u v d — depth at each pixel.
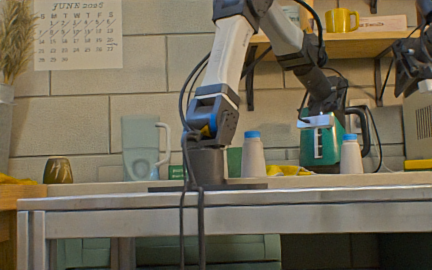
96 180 1.733
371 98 1.773
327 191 0.643
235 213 0.661
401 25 1.624
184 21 1.788
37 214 0.701
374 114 1.768
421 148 1.562
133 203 0.681
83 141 1.745
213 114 0.859
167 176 1.722
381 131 1.763
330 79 1.318
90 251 1.141
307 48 1.177
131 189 1.135
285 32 1.120
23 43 1.547
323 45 1.212
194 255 1.143
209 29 1.787
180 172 1.561
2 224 1.007
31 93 1.757
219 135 0.842
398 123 1.766
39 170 1.734
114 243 1.051
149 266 1.150
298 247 1.723
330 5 1.801
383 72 1.782
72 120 1.751
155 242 1.152
